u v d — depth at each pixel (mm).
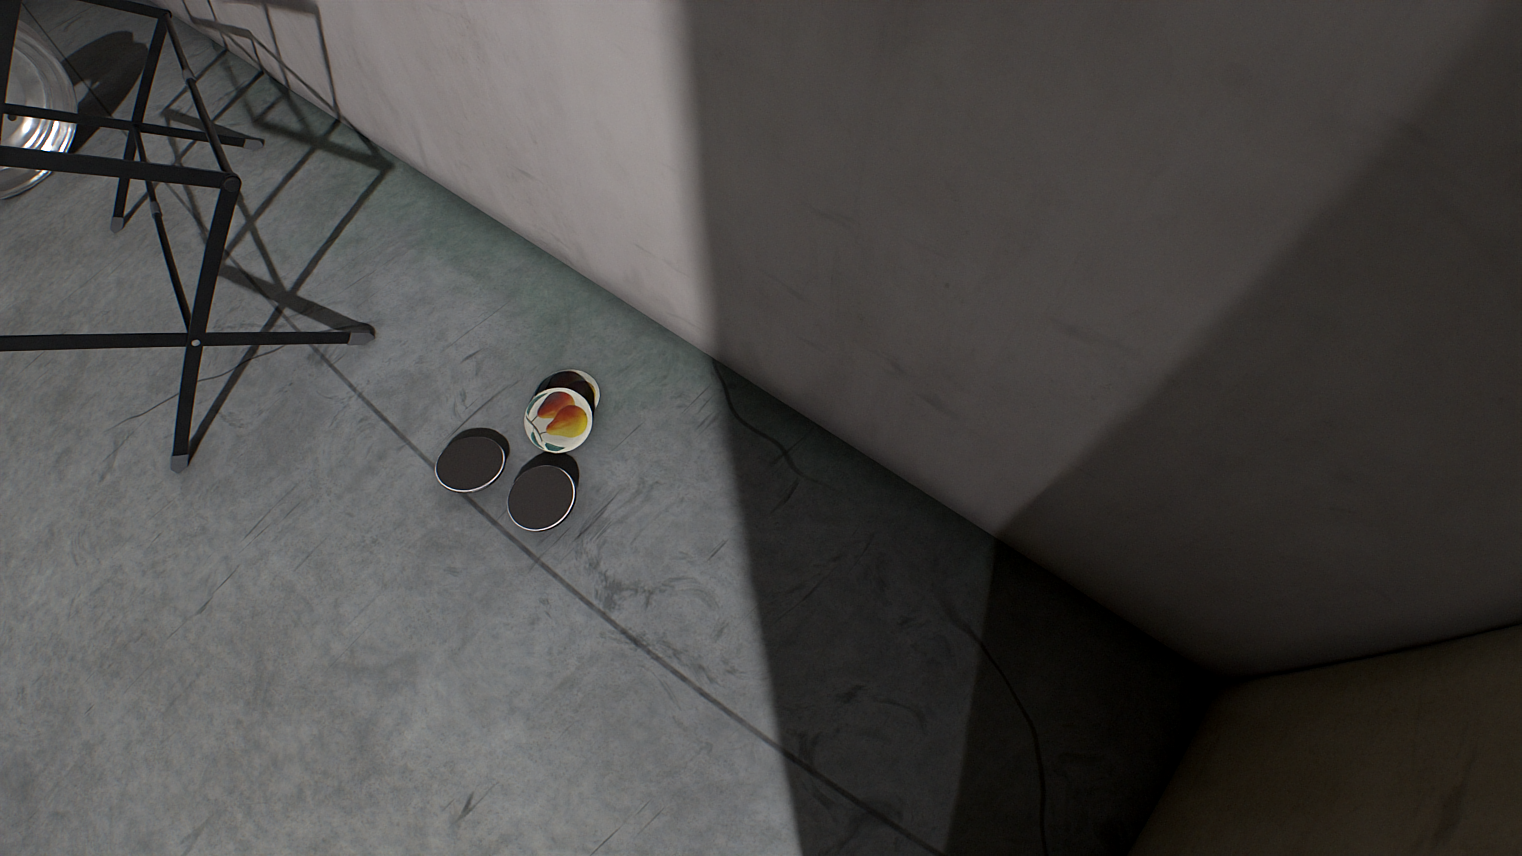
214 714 626
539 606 727
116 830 537
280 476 789
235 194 604
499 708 665
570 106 634
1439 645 402
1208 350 390
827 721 675
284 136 1162
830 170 489
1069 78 316
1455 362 275
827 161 483
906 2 338
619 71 542
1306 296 316
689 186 621
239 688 646
